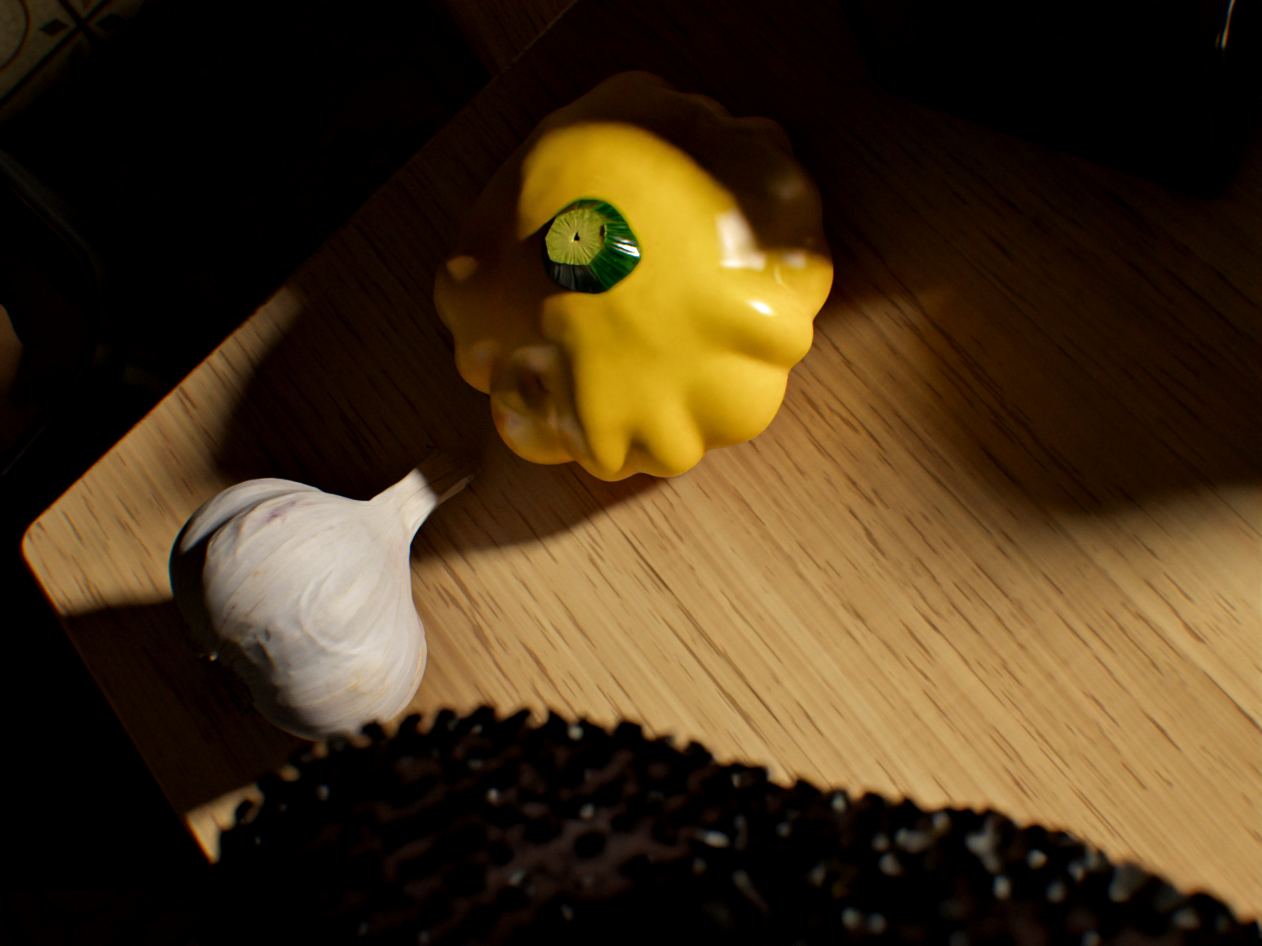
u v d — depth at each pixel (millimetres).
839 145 384
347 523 353
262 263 1381
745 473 369
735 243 342
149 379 815
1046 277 358
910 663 345
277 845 87
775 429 370
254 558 341
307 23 1434
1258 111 353
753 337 341
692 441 351
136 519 422
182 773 397
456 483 382
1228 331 342
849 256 375
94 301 776
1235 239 347
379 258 419
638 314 340
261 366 422
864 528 357
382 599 351
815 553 359
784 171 348
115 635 414
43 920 1280
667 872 84
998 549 346
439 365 404
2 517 779
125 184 1453
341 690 344
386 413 405
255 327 426
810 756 347
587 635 372
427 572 390
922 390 361
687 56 404
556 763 87
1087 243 357
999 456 351
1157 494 338
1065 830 93
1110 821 324
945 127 376
